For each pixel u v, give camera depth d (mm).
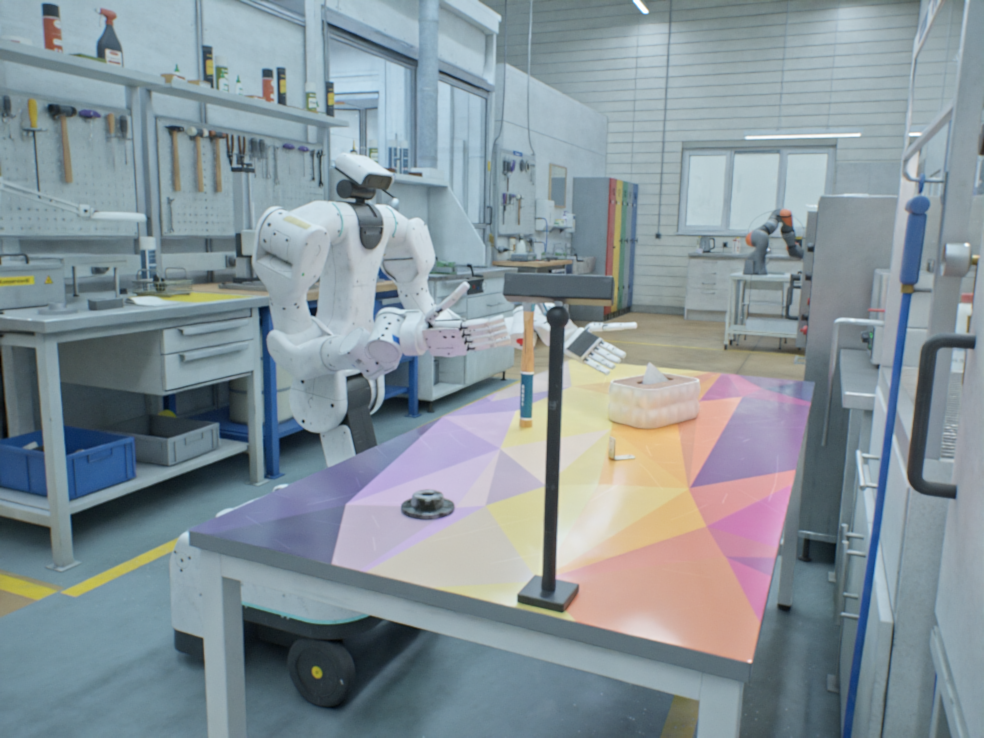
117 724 1818
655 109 10814
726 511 1237
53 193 3168
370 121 9880
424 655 2138
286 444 4159
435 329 1560
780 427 1783
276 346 1829
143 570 2622
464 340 1581
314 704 1909
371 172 1844
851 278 2582
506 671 2069
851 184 9692
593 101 11138
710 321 10386
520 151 8179
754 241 7702
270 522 1151
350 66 7836
